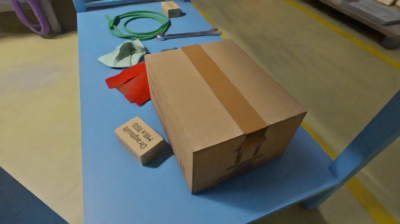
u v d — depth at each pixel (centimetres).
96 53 80.5
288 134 45.4
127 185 46.6
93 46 83.7
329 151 76.6
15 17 136.1
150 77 52.8
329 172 50.8
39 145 73.2
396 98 34.8
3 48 112.0
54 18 119.1
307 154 54.0
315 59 117.6
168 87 44.8
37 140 74.6
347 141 80.0
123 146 53.2
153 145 49.0
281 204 45.2
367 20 134.7
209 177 43.4
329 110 90.9
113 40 87.4
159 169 49.5
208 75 48.0
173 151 51.5
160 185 46.9
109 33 91.1
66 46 115.8
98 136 55.0
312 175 50.1
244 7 162.9
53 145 73.5
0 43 115.1
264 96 44.2
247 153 43.1
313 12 162.0
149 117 60.1
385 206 64.1
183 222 42.0
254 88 45.8
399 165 73.9
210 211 43.6
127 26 96.1
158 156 51.8
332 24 149.0
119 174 48.2
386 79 107.7
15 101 86.7
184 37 91.6
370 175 70.8
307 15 157.7
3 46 113.2
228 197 45.7
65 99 88.7
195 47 55.8
